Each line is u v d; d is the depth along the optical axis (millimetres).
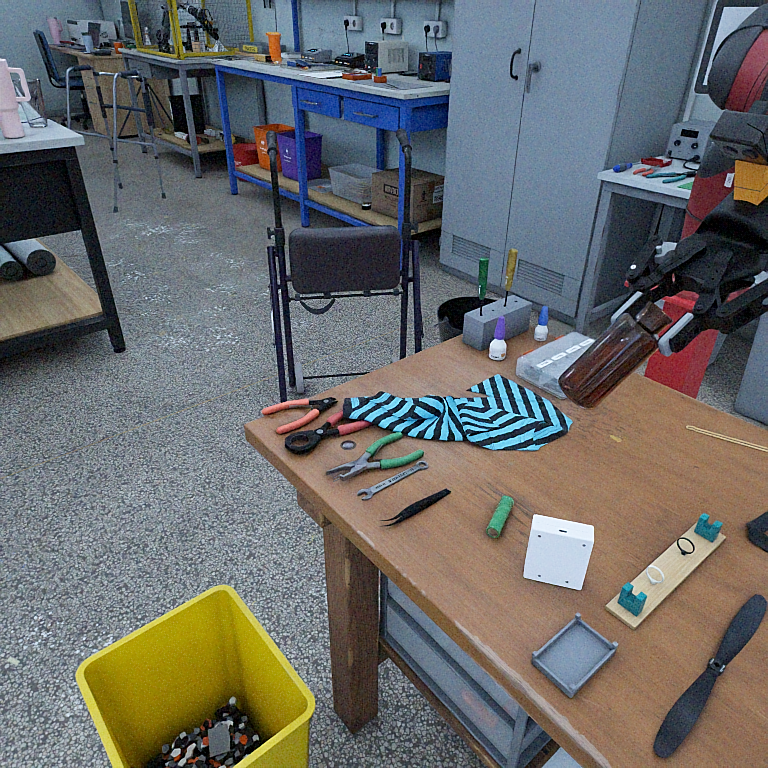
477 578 731
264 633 1007
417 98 2998
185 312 2962
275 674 1001
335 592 1093
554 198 2710
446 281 3323
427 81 3352
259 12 4826
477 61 2785
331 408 1026
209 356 2607
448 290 3222
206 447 2086
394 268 2105
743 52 616
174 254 3610
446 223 3276
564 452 934
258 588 1596
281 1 4569
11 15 6685
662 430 985
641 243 2952
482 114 2859
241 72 4005
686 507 838
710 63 1197
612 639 665
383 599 1154
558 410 1026
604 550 770
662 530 801
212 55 4750
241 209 4375
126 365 2536
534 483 874
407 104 2974
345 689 1224
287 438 935
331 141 4667
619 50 2290
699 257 572
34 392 2359
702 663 644
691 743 576
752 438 971
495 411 996
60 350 2634
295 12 4417
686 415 1021
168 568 1649
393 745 1270
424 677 1142
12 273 2785
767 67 604
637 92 2415
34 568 1647
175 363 2555
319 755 1253
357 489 859
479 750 1043
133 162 5495
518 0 2535
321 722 1308
